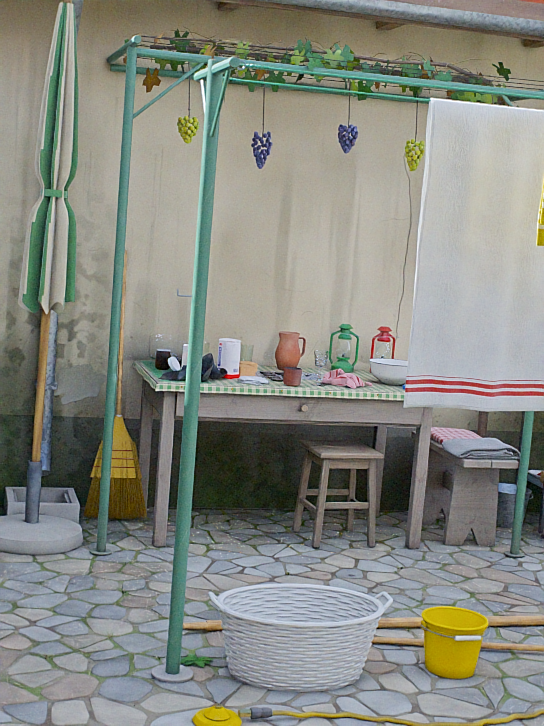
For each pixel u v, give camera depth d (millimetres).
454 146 4241
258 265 6158
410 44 6181
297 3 5531
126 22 5829
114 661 4133
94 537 5582
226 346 5629
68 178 5281
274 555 5550
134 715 3723
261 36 5994
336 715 3812
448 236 4289
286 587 4314
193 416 3920
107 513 5332
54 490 6013
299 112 6094
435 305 4312
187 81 5939
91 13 5784
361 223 6256
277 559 5491
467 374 4376
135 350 6069
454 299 4309
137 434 6133
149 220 5992
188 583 5032
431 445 6131
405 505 6544
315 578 5245
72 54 5198
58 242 5252
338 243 6242
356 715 3820
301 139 6117
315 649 3966
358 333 6339
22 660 4081
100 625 4468
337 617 4307
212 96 3787
